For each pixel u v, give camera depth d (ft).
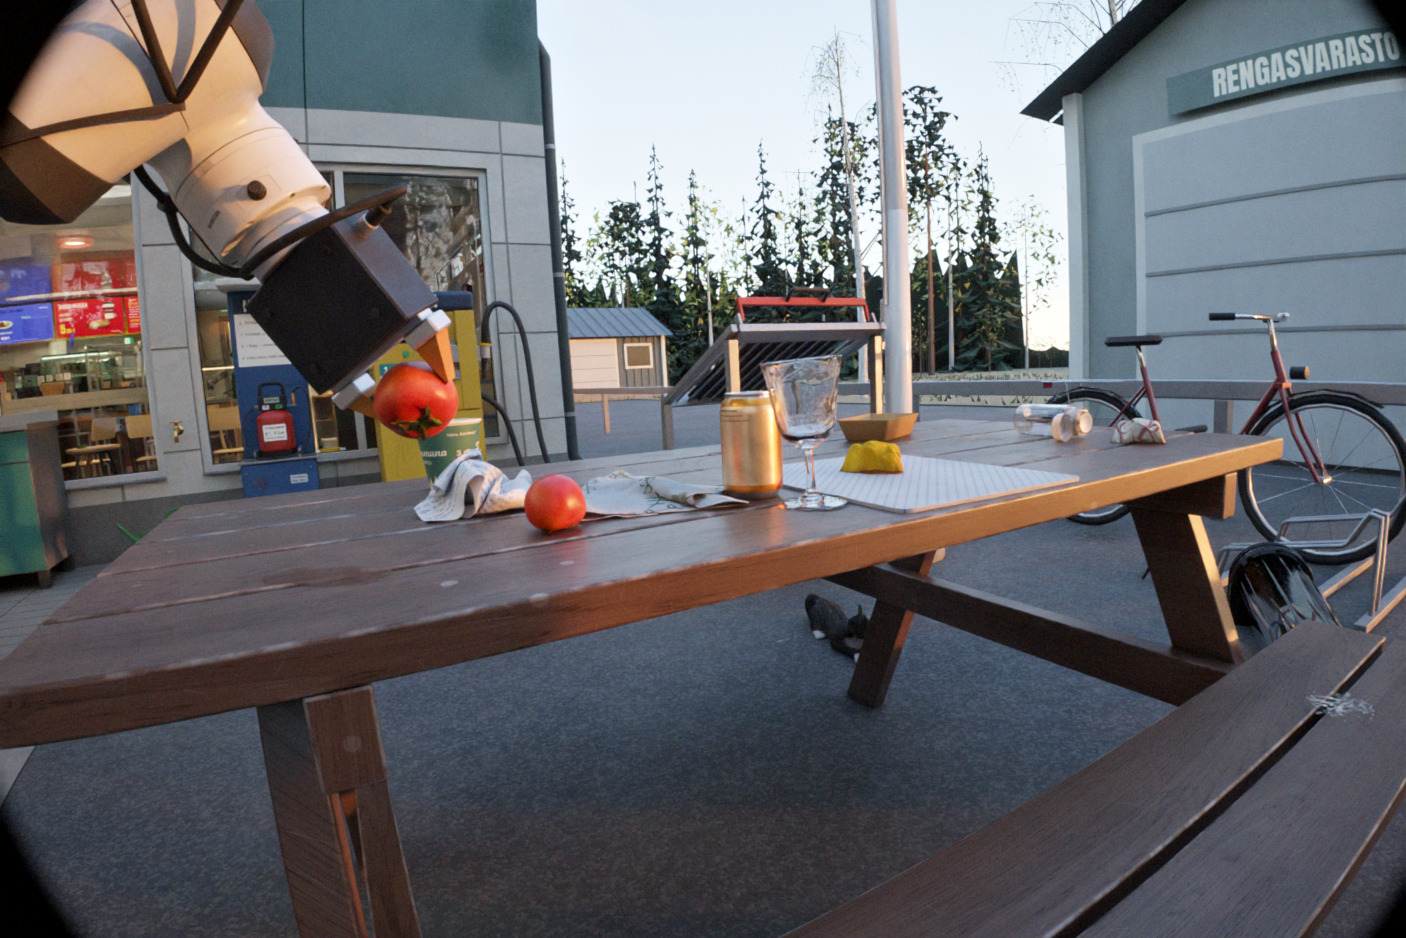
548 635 1.487
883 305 9.779
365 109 13.349
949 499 2.187
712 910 3.540
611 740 5.373
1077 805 2.082
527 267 15.379
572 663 6.890
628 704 5.963
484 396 14.414
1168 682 3.349
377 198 1.325
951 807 4.291
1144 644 3.499
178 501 12.415
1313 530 9.933
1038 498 2.293
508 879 3.821
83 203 1.049
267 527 2.401
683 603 1.647
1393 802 1.816
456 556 1.843
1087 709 5.367
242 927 3.338
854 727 5.380
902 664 6.470
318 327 1.473
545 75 15.414
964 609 4.512
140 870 3.705
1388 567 7.907
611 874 3.853
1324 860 1.649
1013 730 5.159
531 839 4.187
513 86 14.775
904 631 5.322
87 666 1.112
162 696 1.127
